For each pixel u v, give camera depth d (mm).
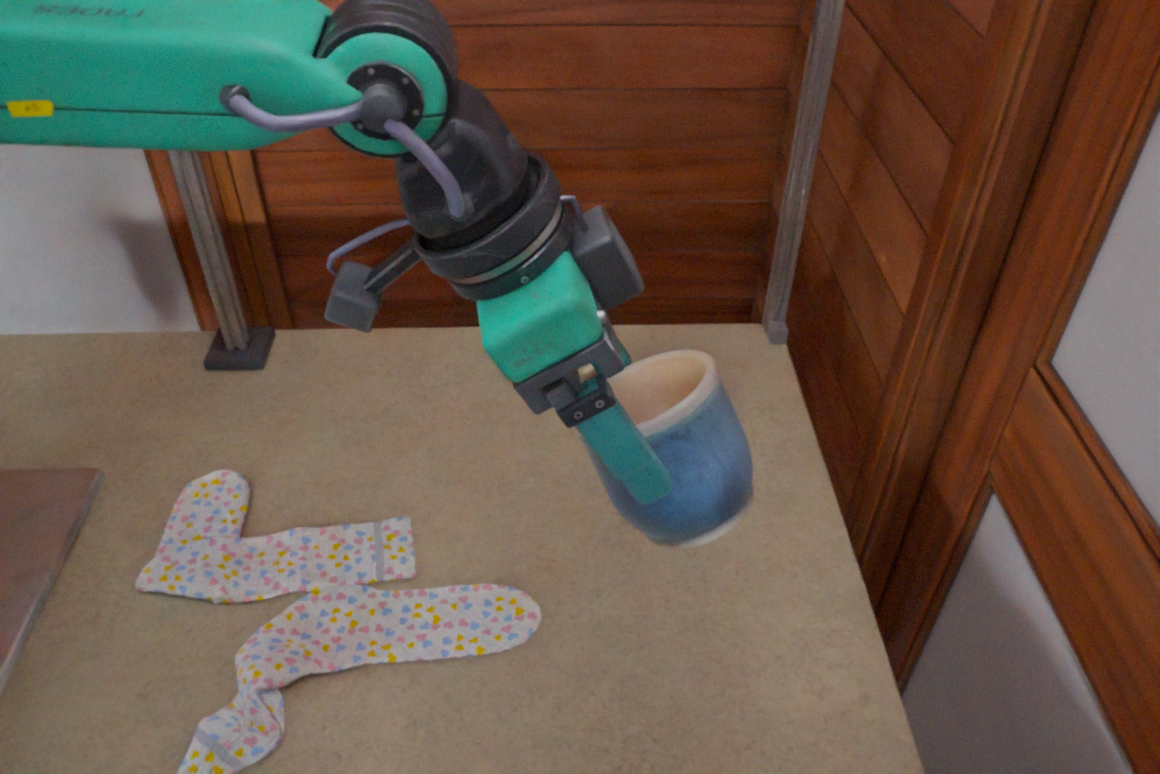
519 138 1310
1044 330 670
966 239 721
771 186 1373
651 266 1460
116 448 843
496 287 396
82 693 652
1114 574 585
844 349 1047
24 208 1367
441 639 688
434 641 686
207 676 665
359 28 328
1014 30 628
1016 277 706
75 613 704
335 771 612
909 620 932
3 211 1369
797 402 900
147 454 837
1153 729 545
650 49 1232
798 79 1218
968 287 737
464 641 687
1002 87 647
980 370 769
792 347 1275
